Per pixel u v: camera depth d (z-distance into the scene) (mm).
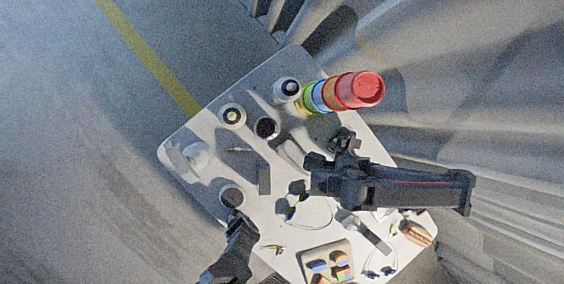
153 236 1428
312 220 805
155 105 1369
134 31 1297
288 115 760
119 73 1308
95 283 1372
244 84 730
